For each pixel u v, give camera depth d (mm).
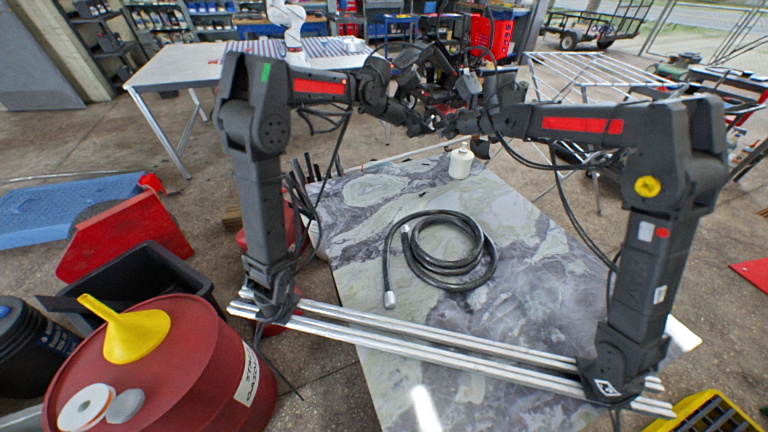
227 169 2413
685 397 1172
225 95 345
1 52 2856
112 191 1875
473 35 2998
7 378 1011
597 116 350
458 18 4117
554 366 485
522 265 671
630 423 1101
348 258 678
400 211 812
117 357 697
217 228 1873
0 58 2888
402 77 612
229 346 826
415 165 1004
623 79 4669
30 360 1047
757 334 1384
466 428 431
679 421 1004
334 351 1288
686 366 1265
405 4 6548
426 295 605
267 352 1279
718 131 287
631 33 5715
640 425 1097
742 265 1697
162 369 699
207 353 730
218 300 1472
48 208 1736
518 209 829
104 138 2797
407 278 637
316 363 1247
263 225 412
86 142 2729
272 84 326
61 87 3140
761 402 1163
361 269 654
